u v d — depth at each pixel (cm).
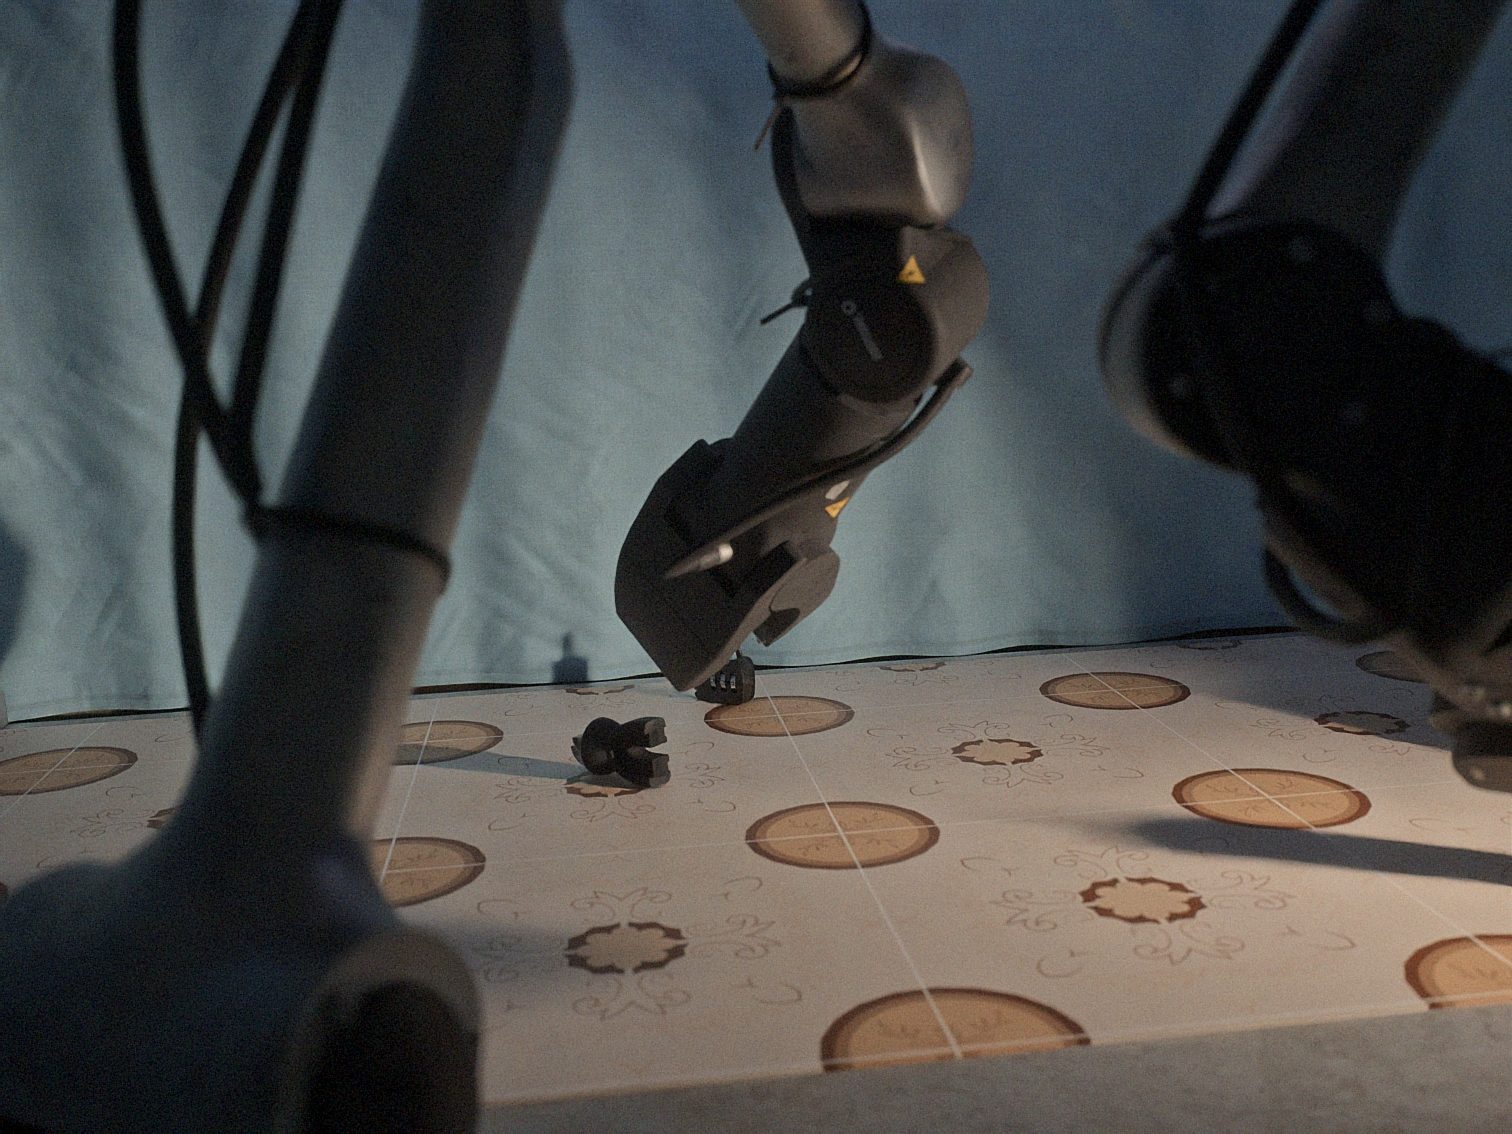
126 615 112.1
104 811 89.0
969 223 114.2
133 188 36.7
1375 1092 52.9
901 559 118.7
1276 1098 52.8
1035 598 121.0
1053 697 104.9
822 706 105.2
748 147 111.6
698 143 112.4
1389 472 38.2
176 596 45.7
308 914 32.7
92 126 105.7
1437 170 119.2
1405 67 37.4
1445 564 38.3
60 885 35.7
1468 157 119.8
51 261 107.6
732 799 86.3
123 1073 31.6
